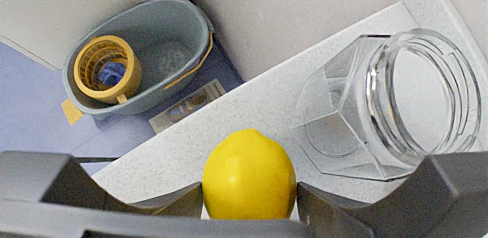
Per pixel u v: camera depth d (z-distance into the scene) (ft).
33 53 2.061
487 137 0.673
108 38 2.220
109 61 2.596
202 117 0.586
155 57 3.173
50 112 2.879
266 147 0.451
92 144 2.932
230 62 3.210
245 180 0.414
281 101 0.619
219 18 2.646
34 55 2.100
